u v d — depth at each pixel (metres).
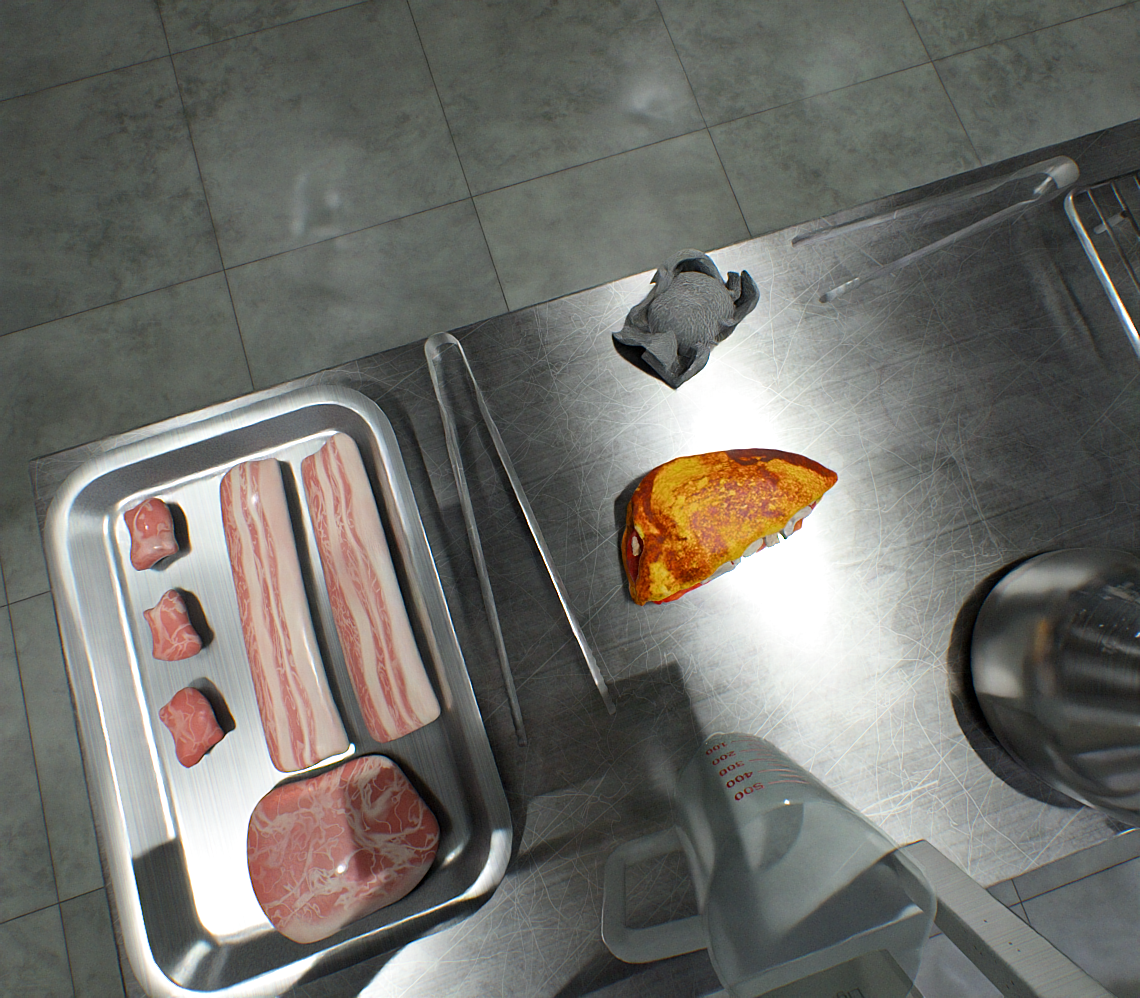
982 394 0.397
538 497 0.383
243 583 0.360
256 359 1.289
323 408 0.378
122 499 0.379
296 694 0.350
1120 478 0.388
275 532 0.365
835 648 0.369
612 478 0.386
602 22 1.433
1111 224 0.405
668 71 1.412
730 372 0.398
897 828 0.353
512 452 0.388
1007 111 1.401
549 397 0.394
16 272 1.318
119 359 1.287
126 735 0.349
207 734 0.346
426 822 0.339
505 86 1.403
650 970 0.340
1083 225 0.392
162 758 0.355
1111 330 0.405
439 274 1.324
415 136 1.380
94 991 1.091
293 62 1.409
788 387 0.397
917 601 0.374
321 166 1.366
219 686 0.362
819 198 1.361
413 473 0.385
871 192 1.365
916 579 0.377
